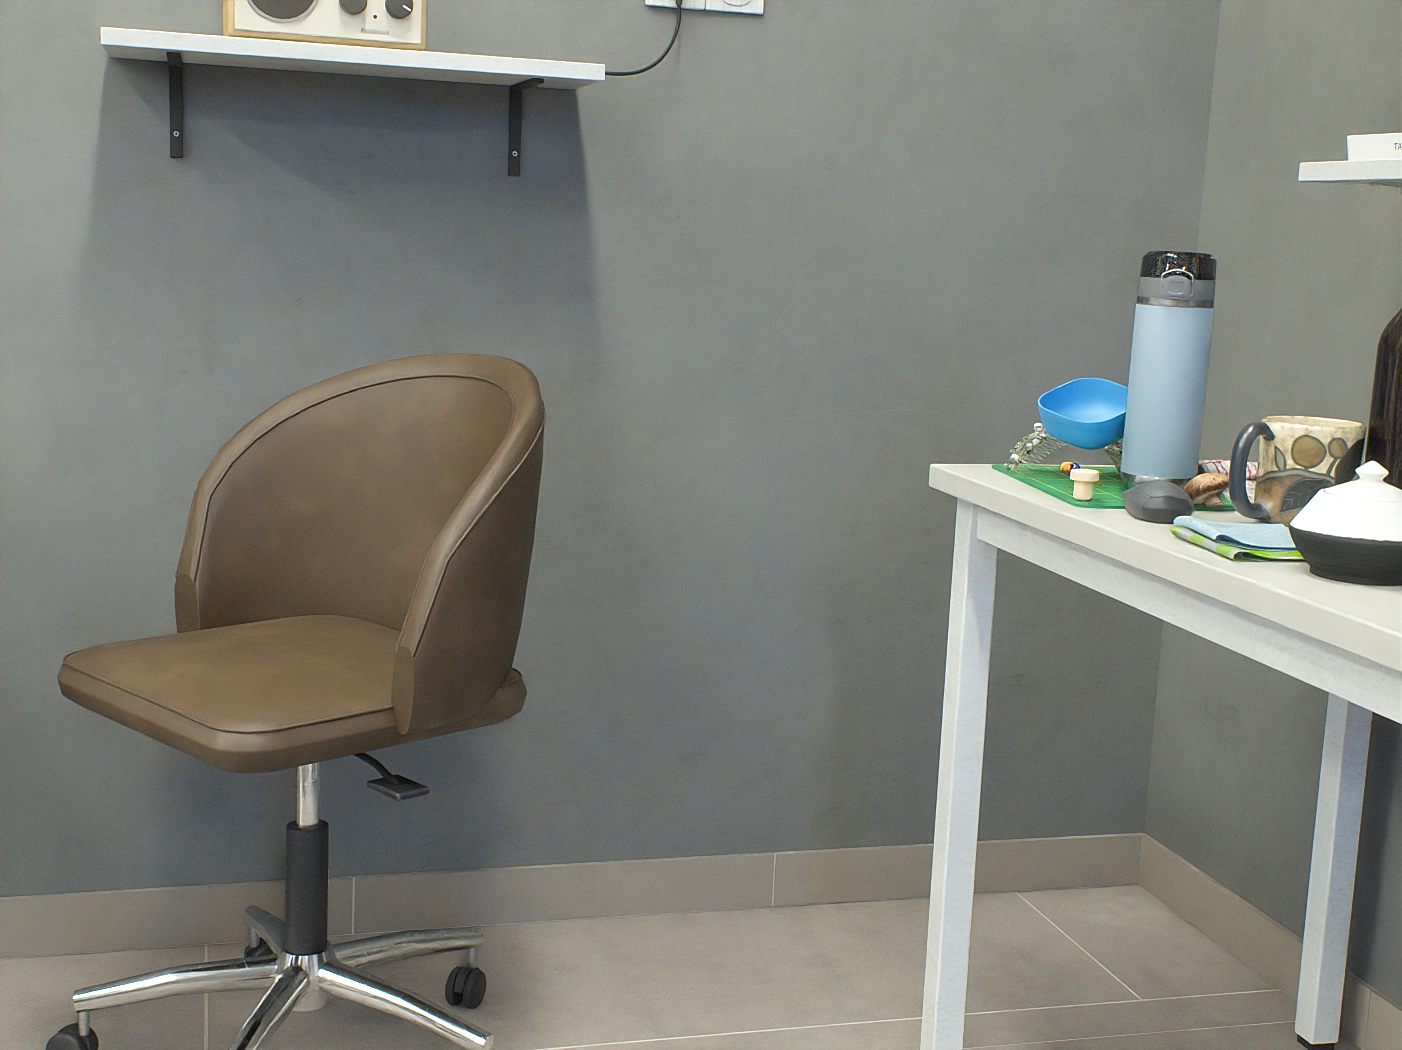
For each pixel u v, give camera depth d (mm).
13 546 2340
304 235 2370
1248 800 2597
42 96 2256
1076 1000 2440
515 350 2472
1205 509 1828
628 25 2437
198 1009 2295
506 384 2130
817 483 2627
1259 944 2556
